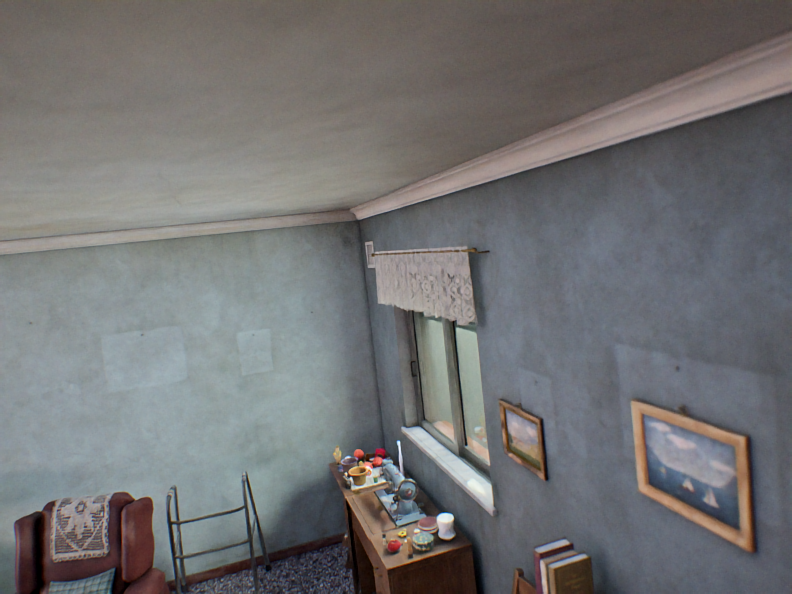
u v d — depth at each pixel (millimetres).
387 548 2673
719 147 1152
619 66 1004
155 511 3760
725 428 1230
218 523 3896
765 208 1074
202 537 3866
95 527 2956
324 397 4096
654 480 1463
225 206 2782
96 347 3599
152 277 3686
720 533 1262
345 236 4089
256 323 3915
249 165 1630
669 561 1454
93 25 603
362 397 4189
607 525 1690
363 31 705
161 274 3703
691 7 750
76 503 2991
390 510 3059
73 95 828
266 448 3978
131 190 1868
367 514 3071
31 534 2928
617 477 1614
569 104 1281
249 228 3850
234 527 3932
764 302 1102
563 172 1669
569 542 1909
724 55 1009
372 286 3979
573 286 1696
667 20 790
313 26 672
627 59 965
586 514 1789
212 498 3875
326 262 4053
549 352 1872
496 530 2477
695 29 844
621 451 1581
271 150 1435
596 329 1617
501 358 2213
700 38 892
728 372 1204
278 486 4018
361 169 1984
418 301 2859
